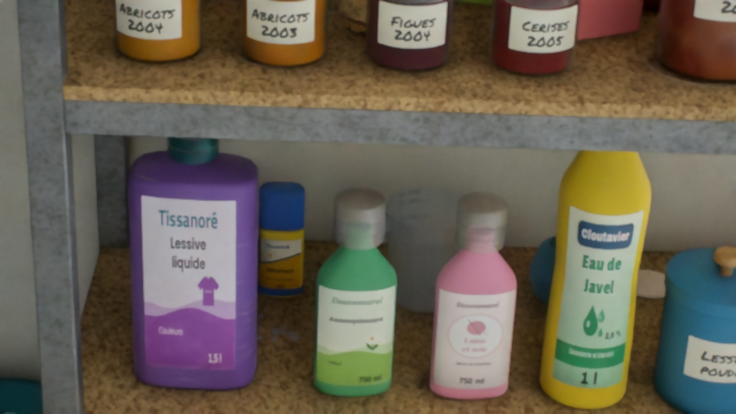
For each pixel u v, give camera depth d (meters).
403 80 1.347
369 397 1.538
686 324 1.496
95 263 1.824
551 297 1.517
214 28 1.433
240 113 1.321
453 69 1.372
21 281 1.834
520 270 1.765
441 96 1.320
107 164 1.728
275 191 1.637
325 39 1.420
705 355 1.496
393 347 1.617
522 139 1.334
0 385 1.837
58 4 1.276
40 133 1.325
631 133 1.332
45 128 1.323
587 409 1.535
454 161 1.770
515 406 1.534
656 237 1.816
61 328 1.410
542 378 1.554
